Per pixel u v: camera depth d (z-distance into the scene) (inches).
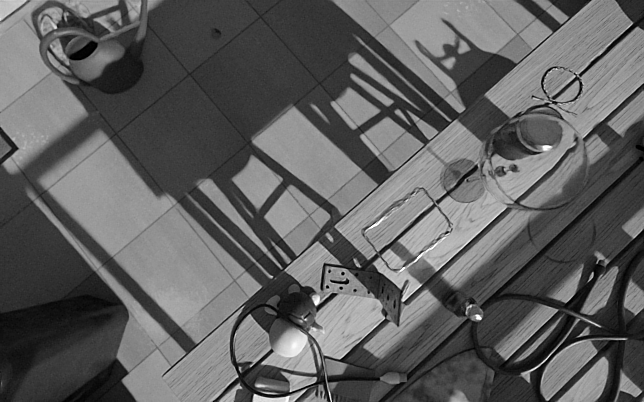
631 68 18.91
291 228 47.06
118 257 46.74
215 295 46.18
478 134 18.57
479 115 18.67
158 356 45.41
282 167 47.92
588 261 17.86
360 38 49.80
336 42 49.75
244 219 47.21
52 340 32.39
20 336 30.63
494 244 17.97
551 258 17.88
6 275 46.56
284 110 48.75
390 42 49.72
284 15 50.21
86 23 49.55
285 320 16.11
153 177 47.85
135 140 48.39
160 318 45.91
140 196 47.58
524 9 50.16
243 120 48.63
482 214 18.13
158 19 50.21
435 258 17.90
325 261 17.91
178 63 49.52
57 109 48.89
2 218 47.34
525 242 17.97
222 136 48.40
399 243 17.99
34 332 32.00
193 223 47.18
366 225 18.09
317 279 17.82
